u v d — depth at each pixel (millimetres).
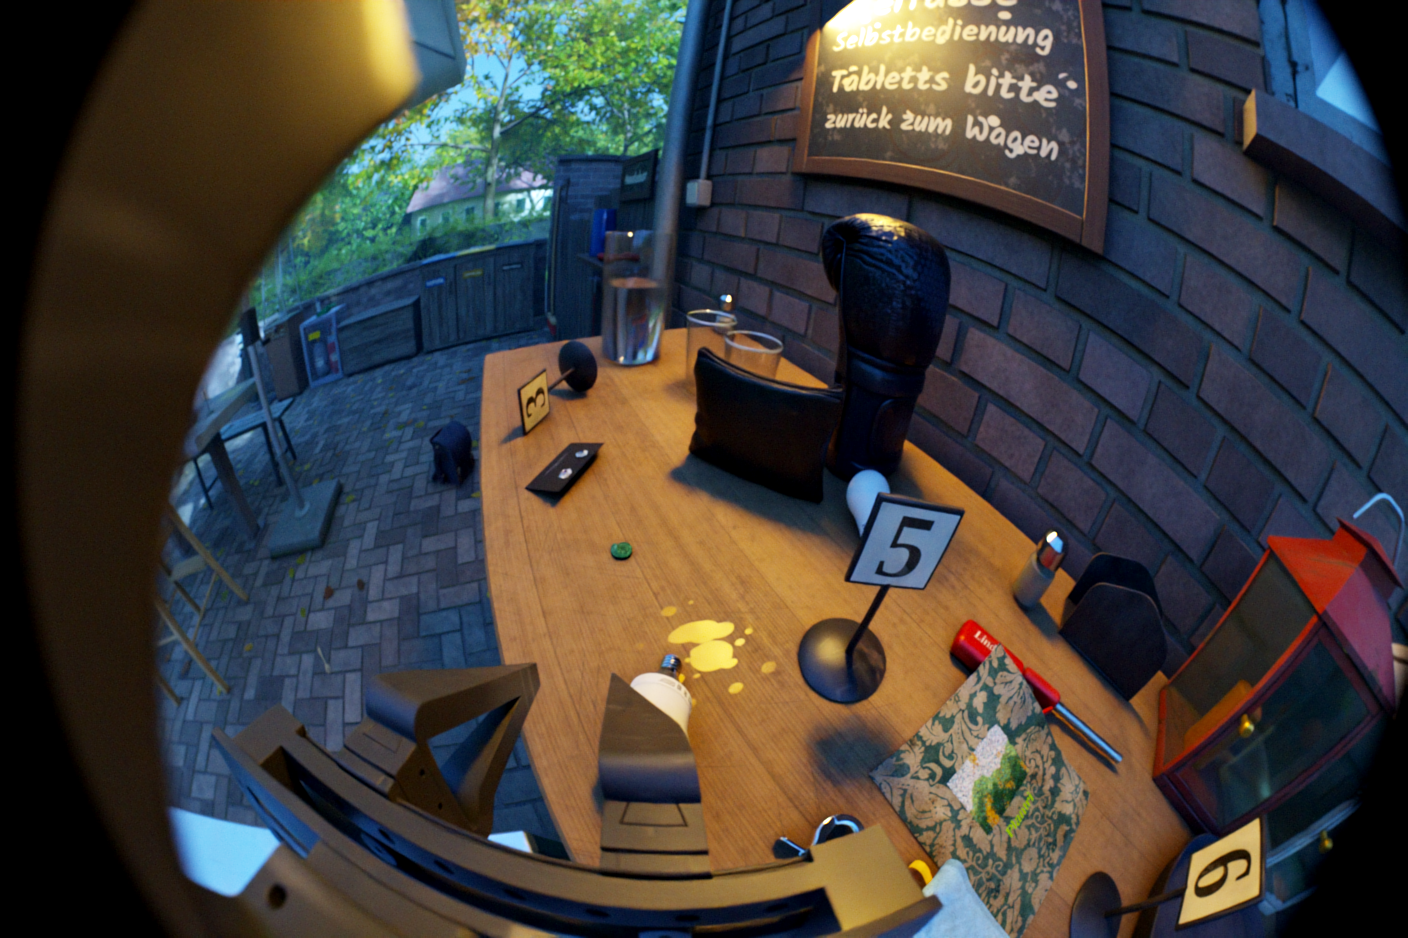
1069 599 260
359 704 551
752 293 845
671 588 275
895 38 324
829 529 352
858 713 198
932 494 421
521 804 588
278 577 648
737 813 141
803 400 338
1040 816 90
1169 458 172
